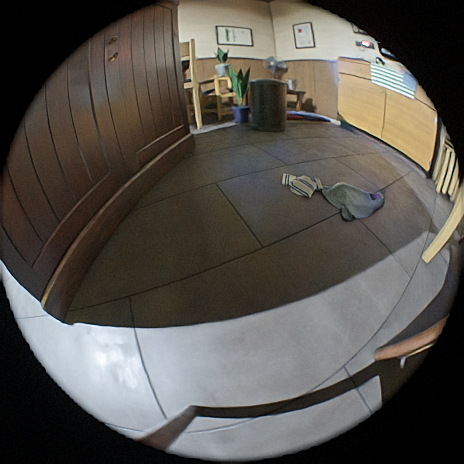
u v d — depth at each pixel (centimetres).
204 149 83.3
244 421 12.7
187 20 99.6
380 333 18.9
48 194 21.3
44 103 10.2
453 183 32.0
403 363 10.7
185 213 47.4
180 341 24.0
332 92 150.3
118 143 40.3
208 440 9.2
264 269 33.6
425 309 16.5
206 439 9.3
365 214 41.6
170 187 58.4
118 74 27.7
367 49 54.1
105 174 39.0
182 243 39.8
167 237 41.4
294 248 36.6
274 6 83.9
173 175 65.0
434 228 33.1
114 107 33.2
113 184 42.4
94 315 25.6
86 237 33.5
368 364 15.3
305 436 7.6
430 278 21.3
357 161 71.3
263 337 24.0
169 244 39.8
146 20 18.7
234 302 29.1
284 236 39.2
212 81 148.9
